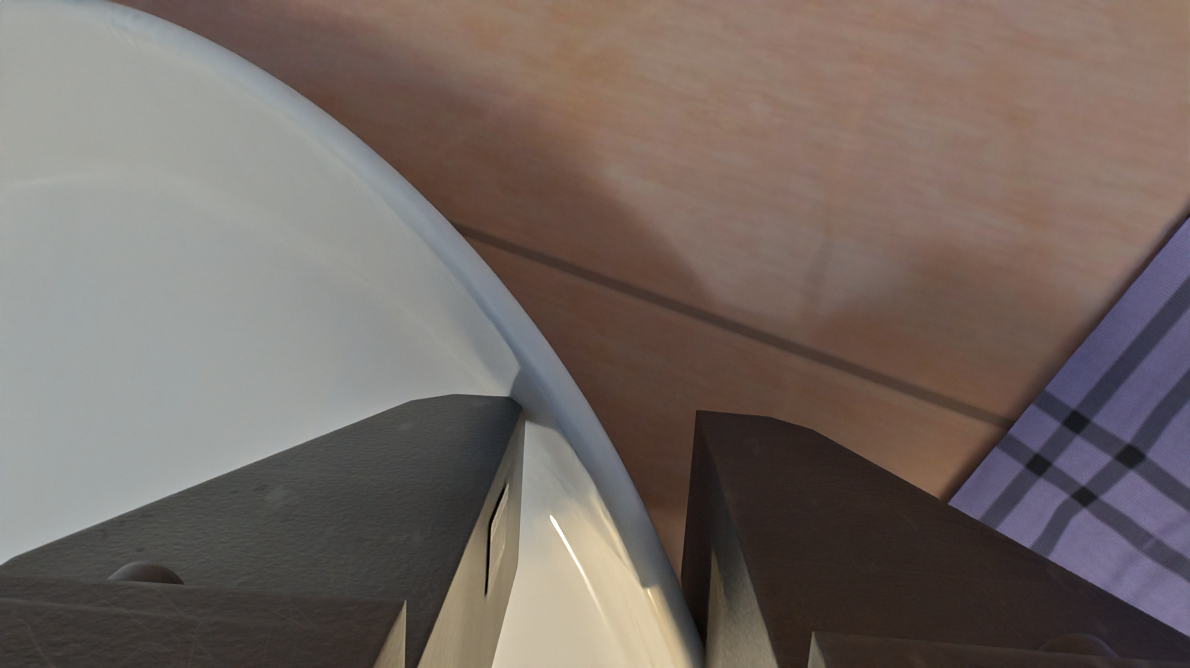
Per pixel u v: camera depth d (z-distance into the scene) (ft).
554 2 0.450
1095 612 0.227
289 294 0.504
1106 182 0.370
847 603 0.222
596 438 0.314
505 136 0.468
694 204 0.435
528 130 0.463
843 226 0.411
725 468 0.320
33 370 0.590
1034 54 0.374
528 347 0.318
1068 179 0.375
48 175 0.548
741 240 0.429
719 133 0.427
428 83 0.481
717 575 0.293
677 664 0.309
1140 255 0.368
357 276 0.470
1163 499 0.368
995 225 0.387
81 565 0.217
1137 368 0.367
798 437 0.366
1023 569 0.251
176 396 0.544
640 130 0.441
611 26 0.440
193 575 0.215
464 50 0.471
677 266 0.442
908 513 0.289
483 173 0.475
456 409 0.374
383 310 0.475
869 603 0.223
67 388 0.579
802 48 0.409
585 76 0.448
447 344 0.443
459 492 0.280
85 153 0.518
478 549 0.267
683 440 0.451
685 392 0.448
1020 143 0.380
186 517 0.249
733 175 0.427
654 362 0.452
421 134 0.486
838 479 0.317
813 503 0.291
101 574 0.213
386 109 0.493
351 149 0.336
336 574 0.220
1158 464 0.368
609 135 0.447
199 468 0.544
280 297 0.506
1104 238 0.372
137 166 0.512
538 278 0.470
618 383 0.460
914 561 0.251
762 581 0.231
